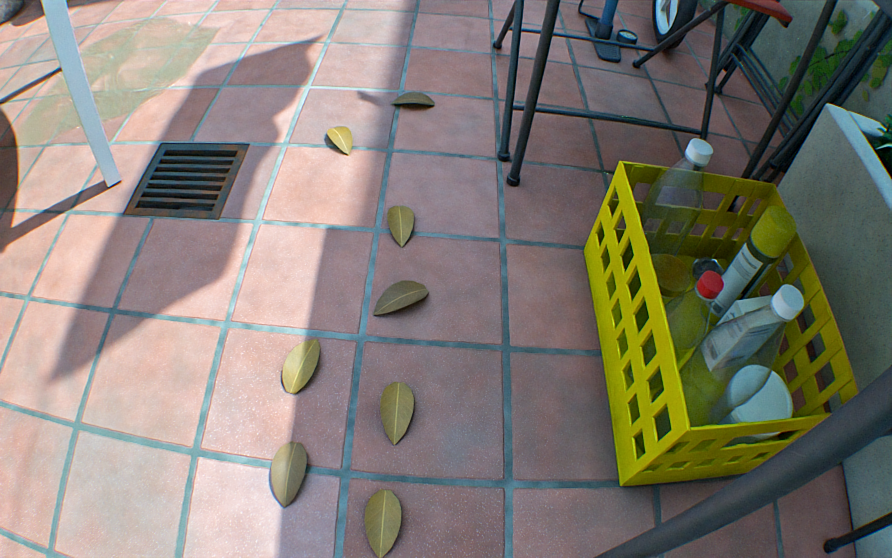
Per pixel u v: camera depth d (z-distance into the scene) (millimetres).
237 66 1168
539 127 1106
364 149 1014
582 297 854
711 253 914
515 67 949
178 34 1265
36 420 619
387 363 755
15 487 549
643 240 666
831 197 800
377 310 800
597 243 845
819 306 653
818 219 840
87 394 662
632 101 1215
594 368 779
